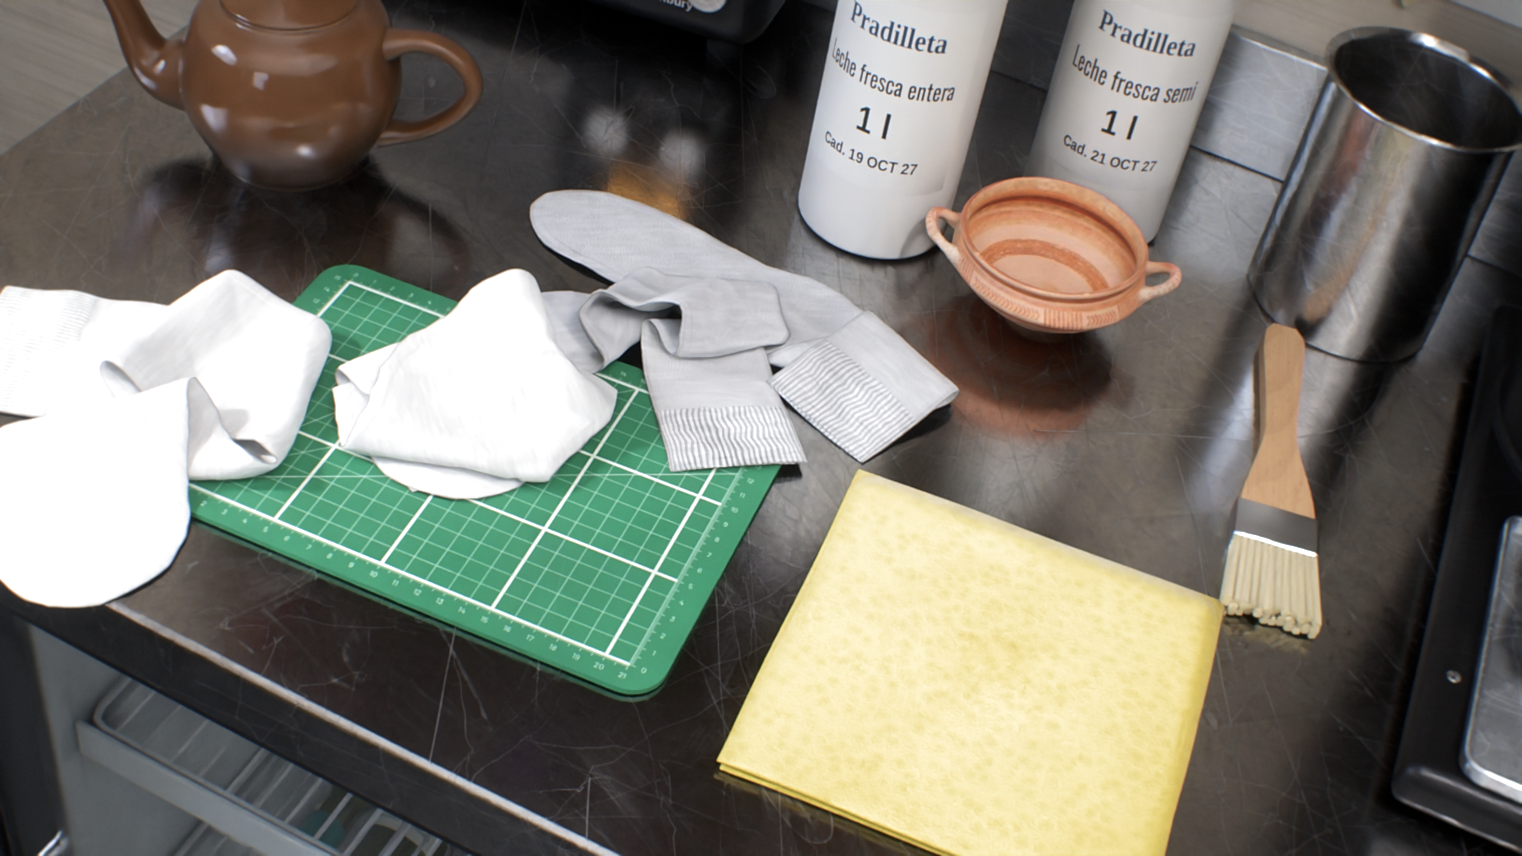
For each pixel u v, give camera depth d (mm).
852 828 684
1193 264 985
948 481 831
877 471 830
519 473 778
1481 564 797
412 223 914
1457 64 926
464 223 920
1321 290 927
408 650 716
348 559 741
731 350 860
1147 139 928
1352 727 755
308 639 713
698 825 676
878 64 870
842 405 851
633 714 709
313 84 863
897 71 868
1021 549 795
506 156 967
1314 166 909
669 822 675
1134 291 894
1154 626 773
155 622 708
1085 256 943
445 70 1020
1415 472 884
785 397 853
